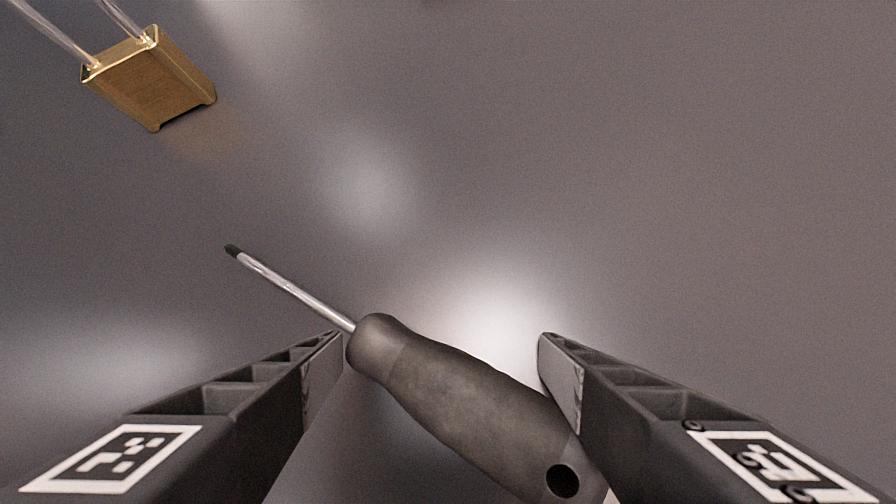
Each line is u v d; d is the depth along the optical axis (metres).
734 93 0.154
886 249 0.121
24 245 0.218
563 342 0.115
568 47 0.183
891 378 0.108
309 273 0.166
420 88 0.195
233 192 0.196
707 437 0.055
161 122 0.228
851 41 0.151
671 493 0.055
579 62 0.178
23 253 0.215
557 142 0.164
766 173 0.139
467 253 0.153
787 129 0.143
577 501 0.088
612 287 0.135
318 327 0.155
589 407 0.085
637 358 0.125
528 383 0.129
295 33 0.238
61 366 0.178
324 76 0.215
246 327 0.163
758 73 0.155
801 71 0.151
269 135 0.207
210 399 0.075
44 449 0.162
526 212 0.154
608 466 0.076
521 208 0.156
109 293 0.188
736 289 0.126
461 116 0.182
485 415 0.100
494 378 0.108
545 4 0.198
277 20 0.248
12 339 0.191
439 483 0.124
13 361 0.186
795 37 0.158
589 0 0.192
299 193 0.186
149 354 0.169
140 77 0.201
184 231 0.193
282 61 0.230
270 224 0.182
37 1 0.350
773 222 0.132
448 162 0.173
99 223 0.210
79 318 0.187
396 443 0.132
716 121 0.151
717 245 0.133
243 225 0.186
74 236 0.211
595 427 0.082
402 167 0.178
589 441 0.085
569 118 0.167
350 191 0.179
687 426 0.058
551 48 0.185
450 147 0.176
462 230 0.158
